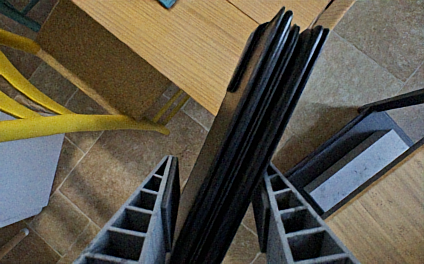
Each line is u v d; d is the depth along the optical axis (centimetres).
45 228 128.2
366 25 115.2
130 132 124.8
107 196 125.4
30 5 100.7
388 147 89.9
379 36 114.6
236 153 10.3
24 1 131.1
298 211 8.9
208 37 44.9
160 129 103.9
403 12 113.8
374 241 46.9
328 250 8.1
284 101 9.5
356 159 90.9
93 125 58.1
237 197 9.9
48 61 81.1
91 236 125.9
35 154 111.9
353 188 90.8
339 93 115.8
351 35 115.8
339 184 91.3
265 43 9.6
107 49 80.2
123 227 9.1
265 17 44.0
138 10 46.2
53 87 128.9
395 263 46.5
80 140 127.1
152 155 123.6
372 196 47.1
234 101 11.2
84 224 126.3
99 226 125.6
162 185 10.2
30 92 62.1
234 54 44.4
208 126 121.3
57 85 128.7
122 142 125.1
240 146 10.2
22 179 108.3
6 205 103.7
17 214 110.4
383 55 114.3
